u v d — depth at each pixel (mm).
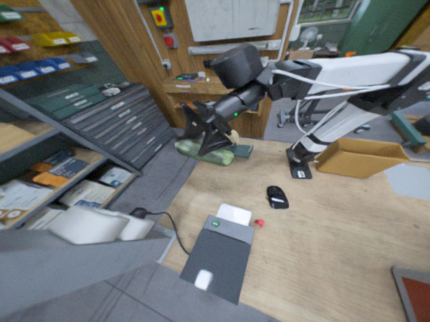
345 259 350
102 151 1126
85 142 1002
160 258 385
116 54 1378
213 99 1529
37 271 141
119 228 226
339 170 496
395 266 325
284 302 308
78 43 1186
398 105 279
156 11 931
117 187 1408
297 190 495
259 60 206
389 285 311
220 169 598
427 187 457
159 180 1532
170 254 393
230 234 348
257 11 750
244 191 512
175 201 510
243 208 467
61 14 1060
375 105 293
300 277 334
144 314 823
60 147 1264
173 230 439
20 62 946
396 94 262
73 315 849
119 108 1218
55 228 187
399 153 399
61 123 922
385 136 1678
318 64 215
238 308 804
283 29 874
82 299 896
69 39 1008
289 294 316
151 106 1521
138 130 1422
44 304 897
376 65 221
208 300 839
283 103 2523
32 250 134
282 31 884
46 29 1007
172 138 2077
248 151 633
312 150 441
